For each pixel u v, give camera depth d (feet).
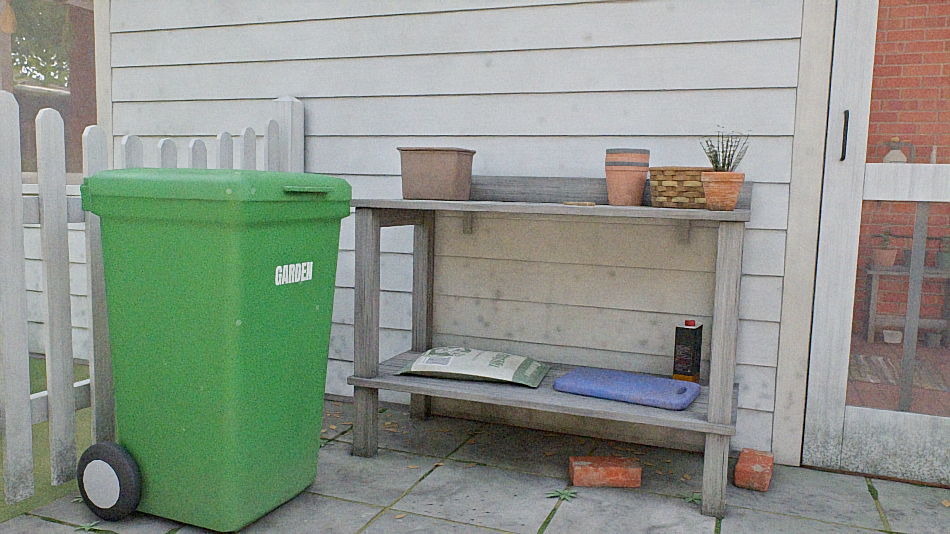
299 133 9.280
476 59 8.562
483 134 8.594
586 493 6.865
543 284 8.519
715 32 7.610
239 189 5.227
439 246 8.930
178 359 5.679
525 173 8.462
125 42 10.348
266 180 5.471
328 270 6.465
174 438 5.811
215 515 5.754
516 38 8.357
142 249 5.666
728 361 6.265
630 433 8.311
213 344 5.521
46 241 6.167
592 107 8.137
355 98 9.166
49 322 6.242
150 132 10.319
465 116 8.664
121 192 5.598
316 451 6.700
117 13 10.345
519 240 8.572
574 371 7.689
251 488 5.882
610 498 6.767
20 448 6.063
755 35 7.477
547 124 8.322
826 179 7.346
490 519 6.268
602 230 8.229
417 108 8.876
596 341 8.353
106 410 6.864
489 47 8.473
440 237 8.921
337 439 8.151
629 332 8.219
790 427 7.706
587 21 8.068
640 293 8.135
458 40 8.603
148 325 5.751
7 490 5.997
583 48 8.121
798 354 7.612
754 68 7.517
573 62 8.166
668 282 8.025
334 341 9.587
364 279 7.435
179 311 5.607
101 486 5.968
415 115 8.889
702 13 7.648
